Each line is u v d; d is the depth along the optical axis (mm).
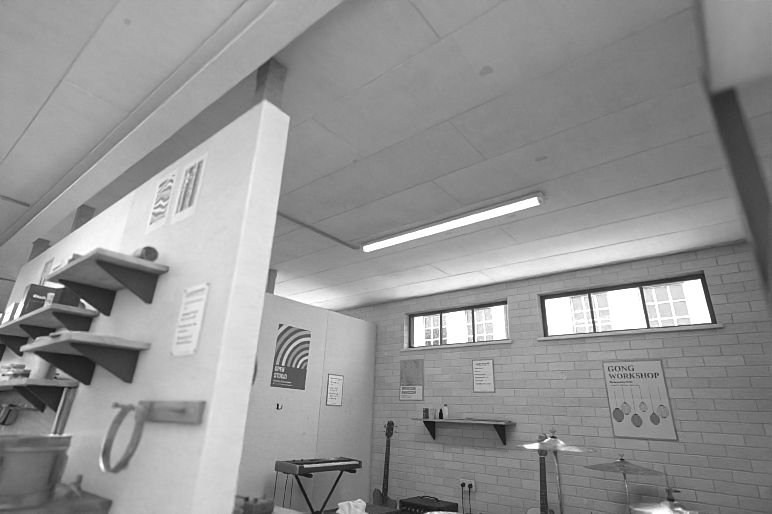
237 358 1272
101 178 2345
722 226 2963
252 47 1464
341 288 4748
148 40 1656
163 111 1797
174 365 1394
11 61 1793
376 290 4770
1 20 1607
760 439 2844
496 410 4000
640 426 3260
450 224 2968
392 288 4673
